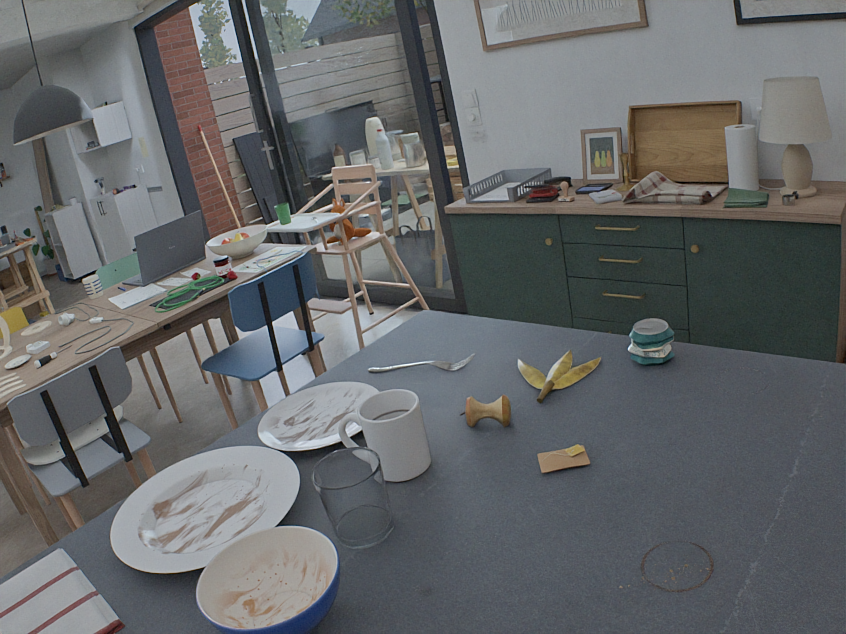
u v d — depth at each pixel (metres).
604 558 0.621
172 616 0.652
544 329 1.152
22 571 0.750
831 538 0.554
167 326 2.271
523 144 2.942
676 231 2.174
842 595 0.488
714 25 2.156
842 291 1.923
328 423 0.985
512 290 2.774
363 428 0.806
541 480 0.763
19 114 2.098
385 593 0.640
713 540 0.604
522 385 0.985
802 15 1.910
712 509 0.645
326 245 3.350
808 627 0.471
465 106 3.048
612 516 0.676
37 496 2.694
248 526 0.779
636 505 0.683
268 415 1.021
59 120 2.109
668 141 2.438
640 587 0.574
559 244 2.521
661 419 0.821
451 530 0.714
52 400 1.734
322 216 3.264
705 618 0.518
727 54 2.174
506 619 0.577
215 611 0.596
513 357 1.077
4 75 6.261
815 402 0.765
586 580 0.600
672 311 2.312
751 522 0.610
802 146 1.935
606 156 2.606
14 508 2.621
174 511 0.835
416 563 0.674
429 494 0.784
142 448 2.018
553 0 2.517
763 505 0.628
